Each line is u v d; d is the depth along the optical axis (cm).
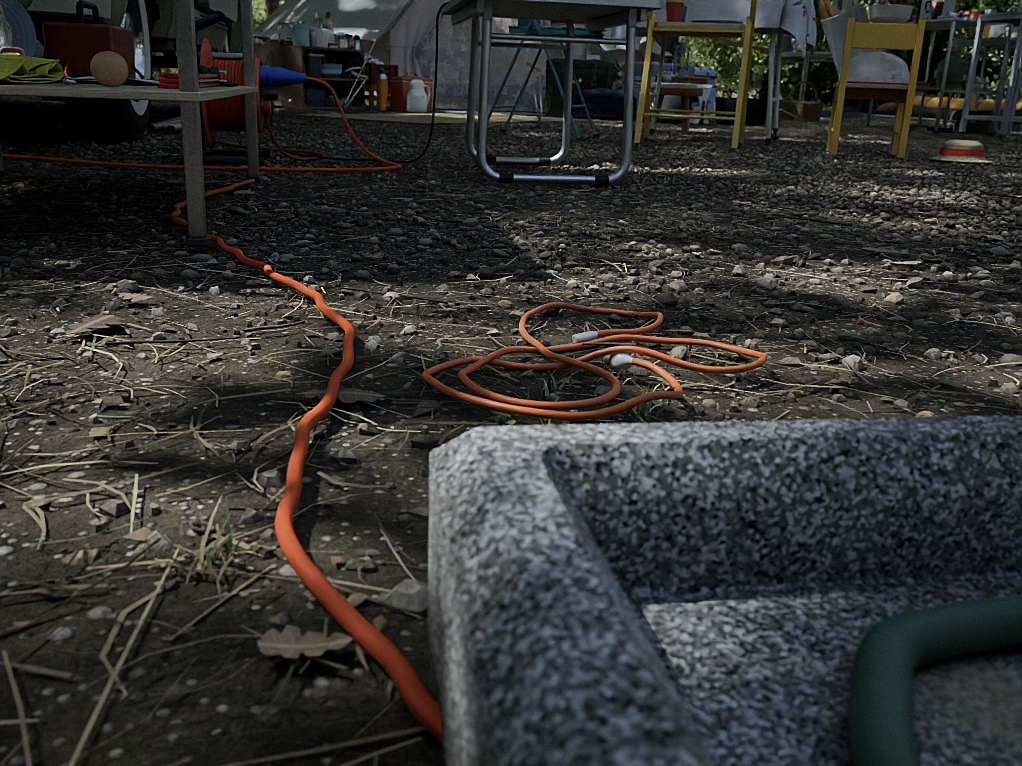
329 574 46.8
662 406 71.5
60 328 86.3
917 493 36.7
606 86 720.0
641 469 35.3
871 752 25.2
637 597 35.5
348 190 206.4
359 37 699.5
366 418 68.7
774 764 27.0
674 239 158.2
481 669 23.9
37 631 41.1
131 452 60.8
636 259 138.5
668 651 32.2
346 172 240.9
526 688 21.9
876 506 36.4
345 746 34.8
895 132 402.7
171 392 72.4
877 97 402.3
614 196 216.2
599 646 22.5
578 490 34.6
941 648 31.2
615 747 19.1
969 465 37.4
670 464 35.5
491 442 35.0
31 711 36.0
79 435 63.2
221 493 54.8
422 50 768.7
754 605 35.3
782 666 31.6
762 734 28.2
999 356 91.9
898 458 37.0
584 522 33.0
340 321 89.5
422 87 692.3
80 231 142.0
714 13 428.9
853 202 221.5
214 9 404.2
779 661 31.9
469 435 36.0
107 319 88.8
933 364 88.7
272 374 77.7
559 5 222.0
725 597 35.8
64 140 316.6
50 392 71.2
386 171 252.8
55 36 169.8
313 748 34.6
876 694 27.4
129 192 189.0
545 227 161.6
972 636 31.6
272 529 51.2
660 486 35.2
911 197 235.4
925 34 1468.5
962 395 79.3
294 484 53.1
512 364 81.1
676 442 35.8
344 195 197.6
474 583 27.4
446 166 269.9
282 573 46.7
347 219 161.2
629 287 117.9
